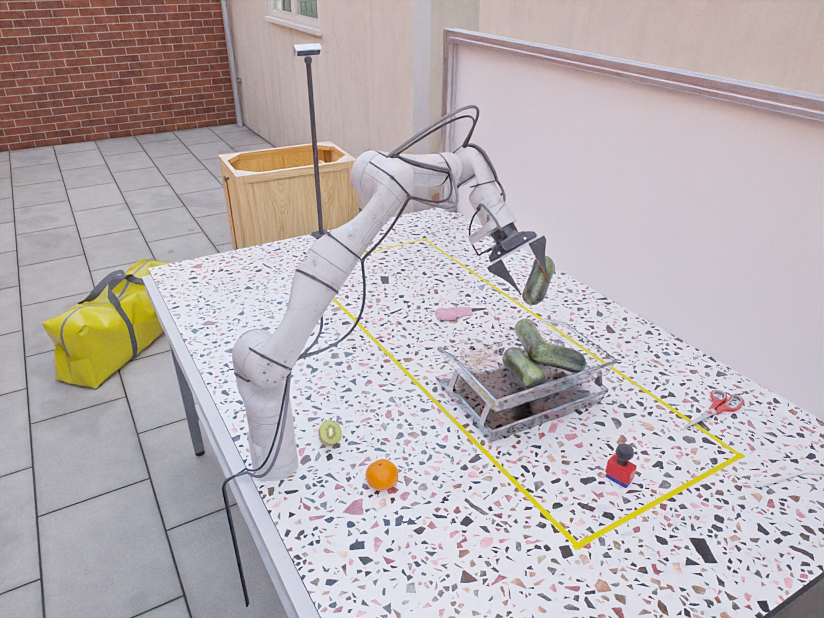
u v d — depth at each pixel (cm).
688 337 178.6
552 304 198.5
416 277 214.2
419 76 386.5
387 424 148.6
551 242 219.5
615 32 190.9
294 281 118.9
